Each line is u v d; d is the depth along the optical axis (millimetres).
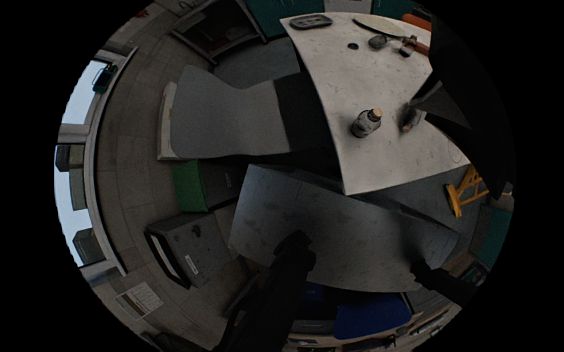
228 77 1136
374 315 297
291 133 564
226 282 837
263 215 357
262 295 120
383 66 200
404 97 199
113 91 205
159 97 585
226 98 519
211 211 688
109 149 283
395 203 722
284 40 953
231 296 789
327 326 376
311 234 328
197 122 388
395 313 231
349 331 244
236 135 564
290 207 337
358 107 233
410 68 174
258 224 363
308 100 531
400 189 823
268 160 1068
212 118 453
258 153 600
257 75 1052
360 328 238
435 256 214
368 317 301
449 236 200
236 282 943
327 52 233
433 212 721
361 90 227
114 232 241
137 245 346
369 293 881
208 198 664
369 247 289
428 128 189
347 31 203
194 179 628
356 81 227
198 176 620
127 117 372
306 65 251
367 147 236
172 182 711
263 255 368
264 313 86
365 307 398
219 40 923
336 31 213
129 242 307
